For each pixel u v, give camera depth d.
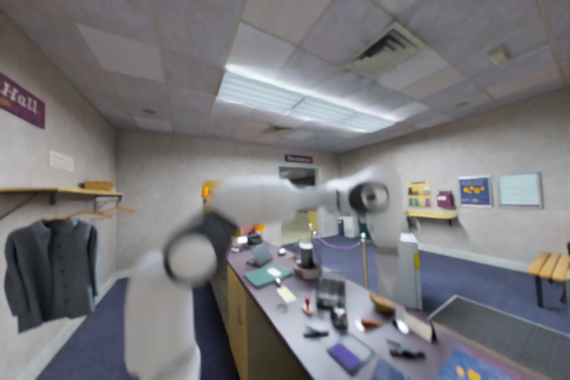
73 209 2.085
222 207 0.339
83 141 2.325
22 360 1.400
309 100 2.630
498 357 0.609
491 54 1.881
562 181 2.681
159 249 3.711
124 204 3.476
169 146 3.901
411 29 1.589
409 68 2.088
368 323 0.764
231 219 0.340
